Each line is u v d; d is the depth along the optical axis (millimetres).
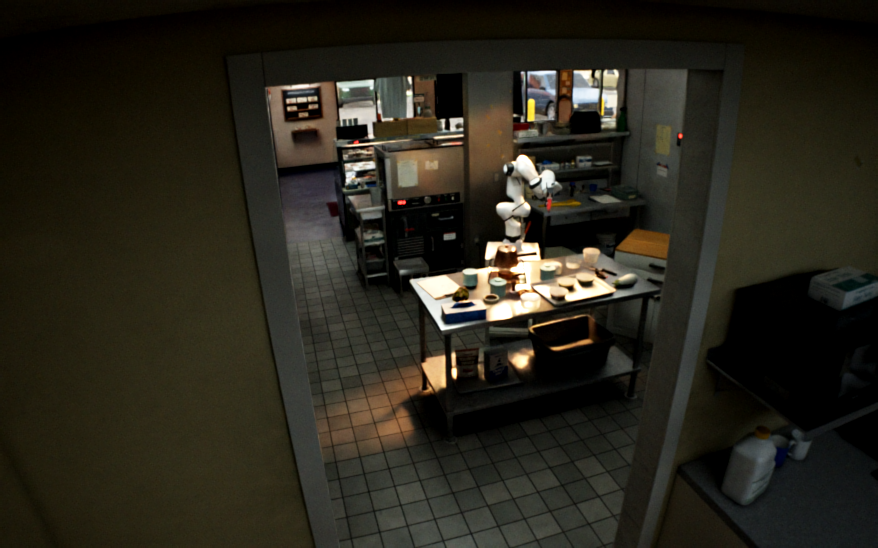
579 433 3362
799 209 1541
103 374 1150
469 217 5415
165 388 1205
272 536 1464
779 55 1309
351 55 1031
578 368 3624
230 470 1339
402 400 3802
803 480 1695
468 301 3115
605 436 3315
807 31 1304
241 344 1215
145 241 1069
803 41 1313
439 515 2808
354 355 4403
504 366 3542
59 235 1013
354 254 6606
